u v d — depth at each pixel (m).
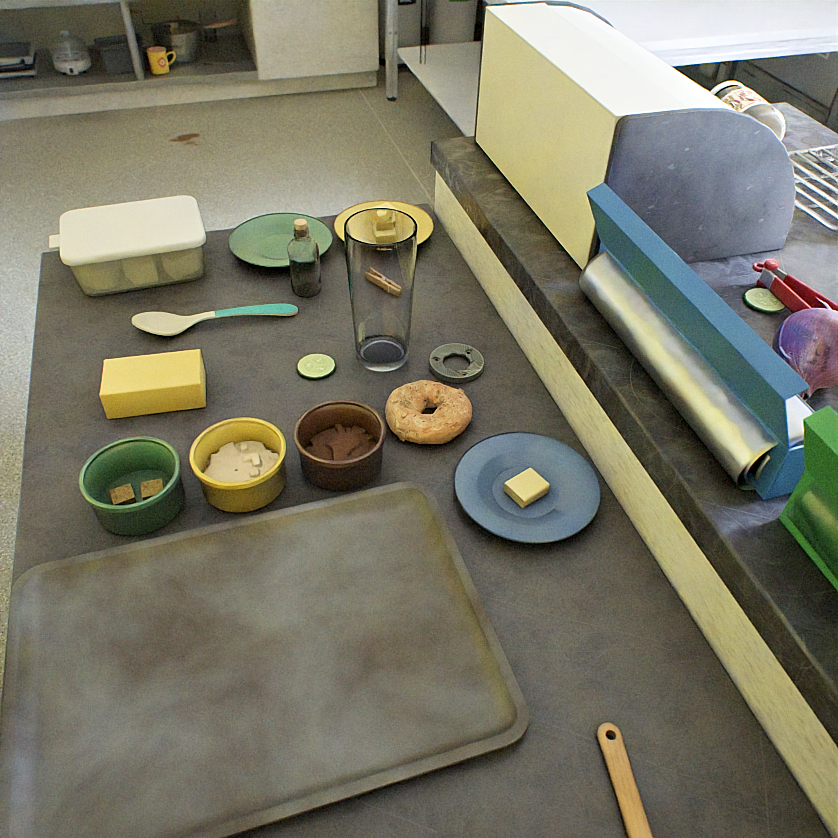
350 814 0.542
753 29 2.069
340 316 0.970
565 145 0.853
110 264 0.983
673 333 0.705
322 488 0.762
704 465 0.660
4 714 0.572
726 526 0.612
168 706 0.593
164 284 1.012
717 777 0.567
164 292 0.999
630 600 0.676
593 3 2.206
